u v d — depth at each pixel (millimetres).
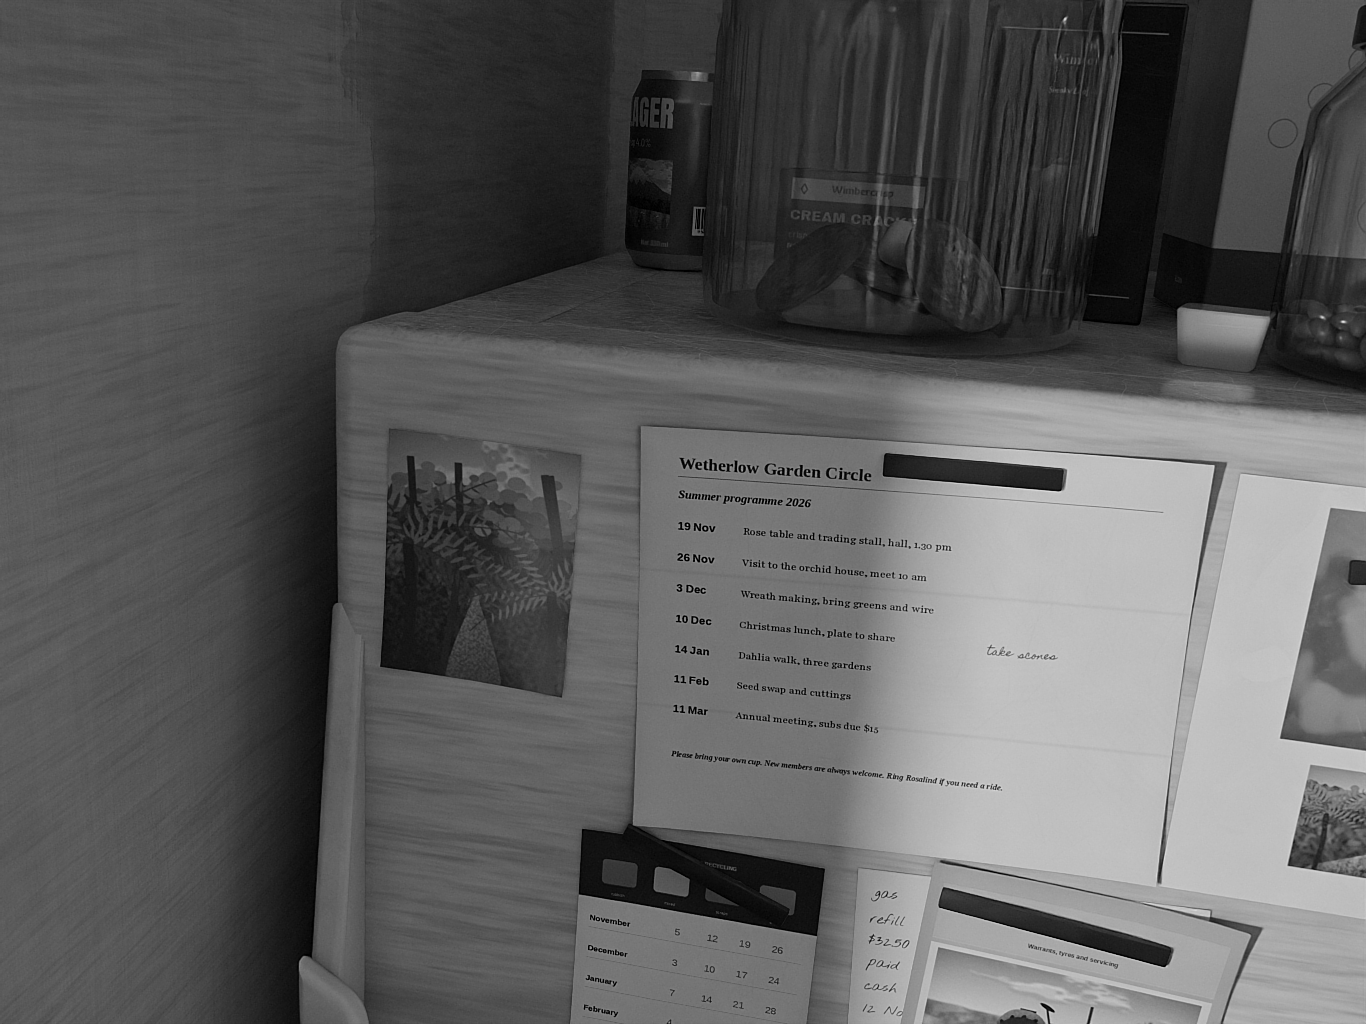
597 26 969
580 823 528
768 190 1127
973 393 459
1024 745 485
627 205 819
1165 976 497
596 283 719
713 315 620
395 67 628
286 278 545
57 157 397
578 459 488
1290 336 560
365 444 504
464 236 745
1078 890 495
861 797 502
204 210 479
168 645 487
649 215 801
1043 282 690
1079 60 660
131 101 429
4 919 411
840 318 639
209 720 523
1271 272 693
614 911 535
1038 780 488
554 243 921
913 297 571
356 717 529
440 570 511
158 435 466
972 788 493
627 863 528
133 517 456
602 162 1025
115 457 442
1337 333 527
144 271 447
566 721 518
